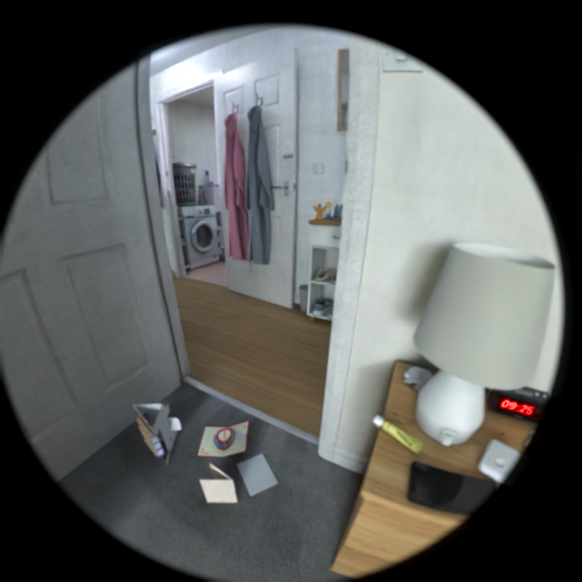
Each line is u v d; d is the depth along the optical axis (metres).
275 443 1.015
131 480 0.836
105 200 0.815
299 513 0.757
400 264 0.573
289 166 1.772
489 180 0.424
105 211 0.816
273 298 2.325
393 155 0.496
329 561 0.613
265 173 1.816
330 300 2.081
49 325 0.719
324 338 1.780
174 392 1.285
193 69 1.982
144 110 0.859
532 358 0.281
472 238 0.478
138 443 0.990
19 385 0.643
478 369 0.303
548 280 0.251
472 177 0.438
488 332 0.289
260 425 1.100
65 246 0.723
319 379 1.382
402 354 0.651
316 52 1.495
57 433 0.770
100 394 0.920
